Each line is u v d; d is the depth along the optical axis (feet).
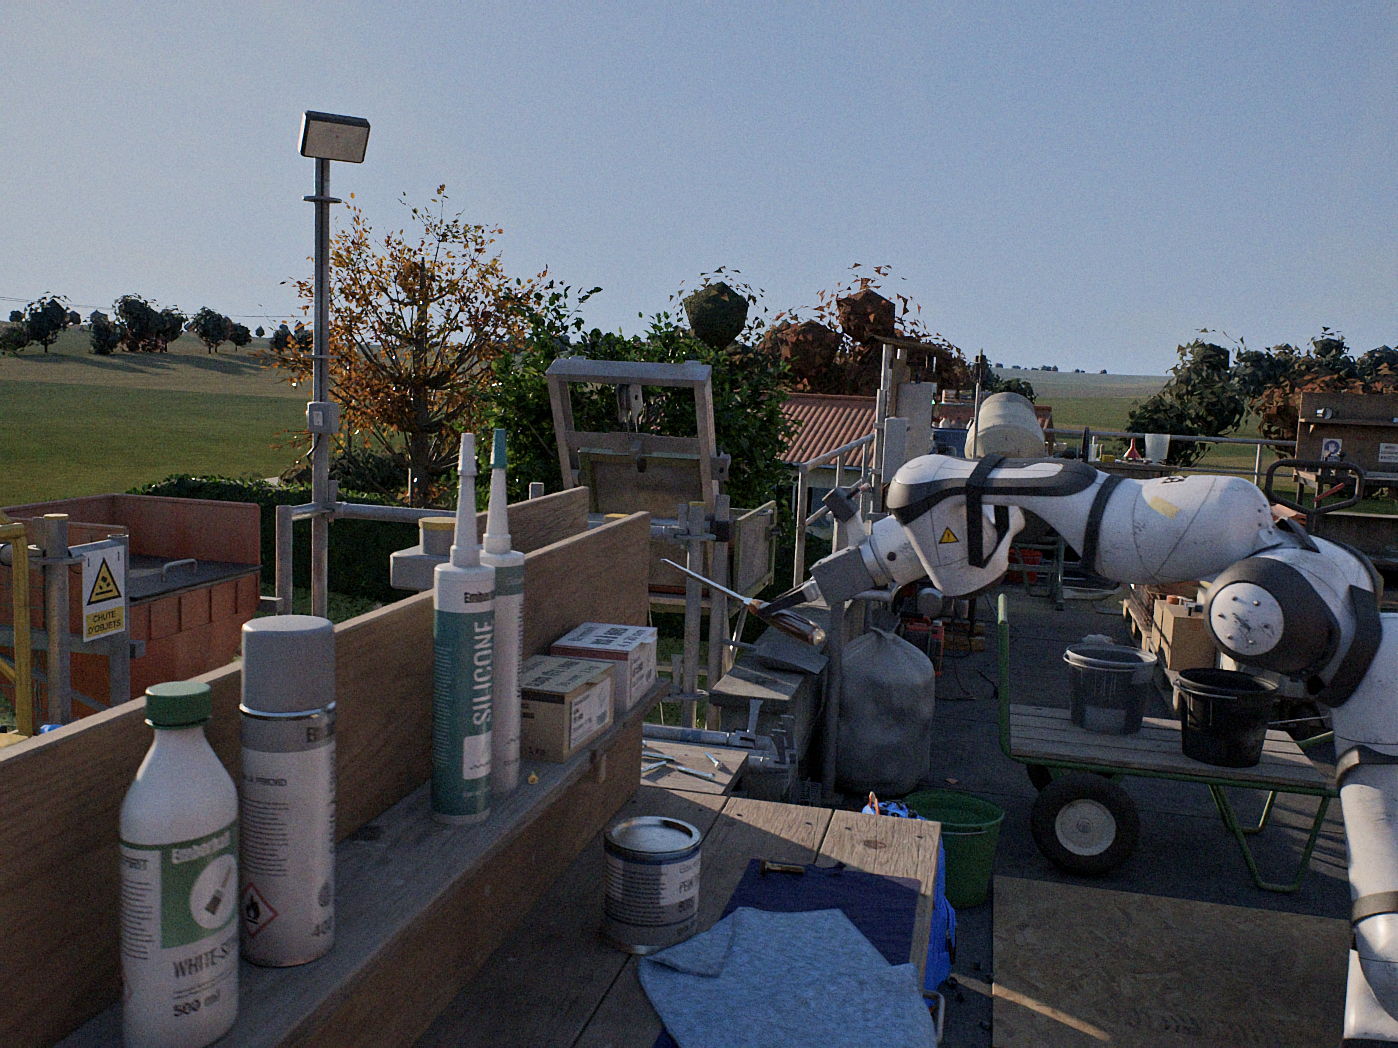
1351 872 3.787
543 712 3.970
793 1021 3.997
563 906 4.831
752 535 16.304
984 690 19.748
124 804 2.195
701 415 13.402
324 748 2.581
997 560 4.836
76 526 10.816
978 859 11.514
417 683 3.661
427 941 3.856
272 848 2.549
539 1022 3.978
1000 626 12.608
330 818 2.624
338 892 2.957
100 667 11.005
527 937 4.559
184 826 2.186
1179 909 11.715
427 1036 3.869
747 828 5.733
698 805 6.006
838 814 5.965
